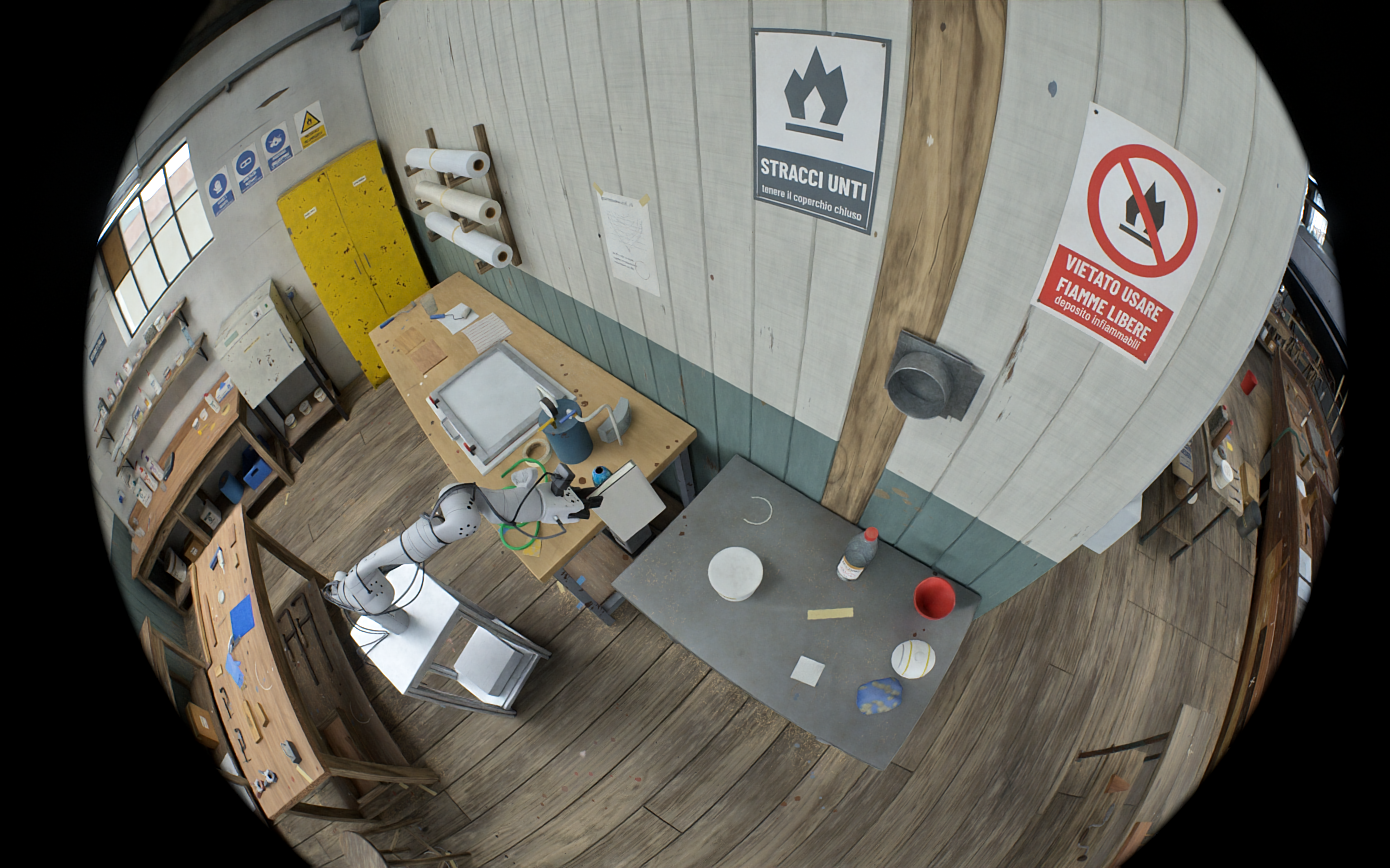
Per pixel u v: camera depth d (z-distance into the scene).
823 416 1.097
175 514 1.158
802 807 1.192
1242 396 2.361
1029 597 1.738
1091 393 0.566
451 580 1.979
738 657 1.021
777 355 1.075
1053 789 0.895
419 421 1.642
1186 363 0.394
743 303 1.042
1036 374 0.635
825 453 1.183
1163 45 0.175
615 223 1.172
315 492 2.312
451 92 1.318
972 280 0.633
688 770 1.357
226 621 0.766
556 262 1.550
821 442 1.165
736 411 1.351
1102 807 0.534
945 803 1.065
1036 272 0.543
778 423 1.244
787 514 1.323
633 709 1.568
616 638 1.816
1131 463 0.551
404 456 2.575
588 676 1.674
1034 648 1.531
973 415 0.782
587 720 1.517
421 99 1.537
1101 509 0.644
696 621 1.099
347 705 1.187
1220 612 1.076
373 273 2.646
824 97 0.601
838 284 0.829
